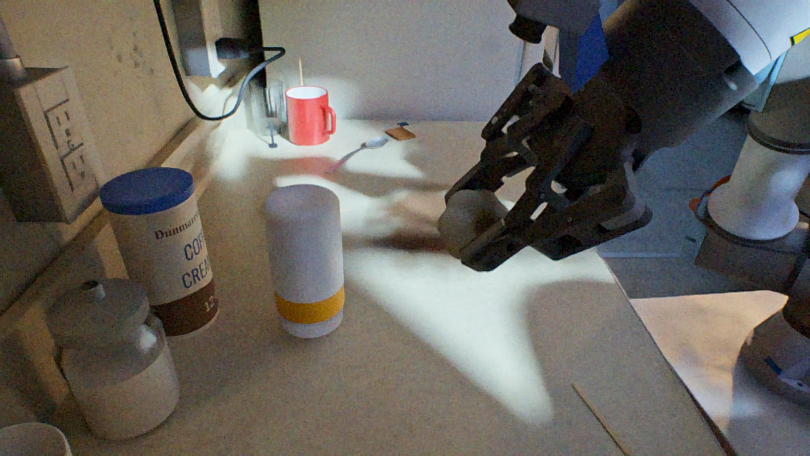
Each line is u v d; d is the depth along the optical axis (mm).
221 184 820
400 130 1029
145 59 642
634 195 232
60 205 410
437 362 502
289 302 474
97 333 358
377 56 1062
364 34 1037
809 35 430
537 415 451
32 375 410
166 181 469
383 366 495
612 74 235
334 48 1051
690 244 623
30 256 437
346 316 556
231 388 468
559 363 504
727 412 590
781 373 606
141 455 408
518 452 419
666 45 222
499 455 416
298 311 477
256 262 638
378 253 662
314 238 437
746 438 561
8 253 411
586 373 494
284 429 432
